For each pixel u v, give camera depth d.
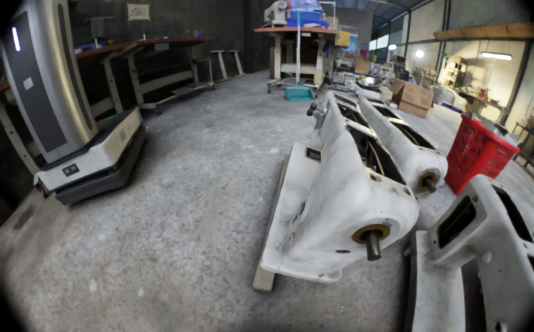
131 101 1.408
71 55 0.227
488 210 0.127
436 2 3.234
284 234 0.326
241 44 3.273
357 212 0.136
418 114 1.600
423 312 0.170
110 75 0.910
